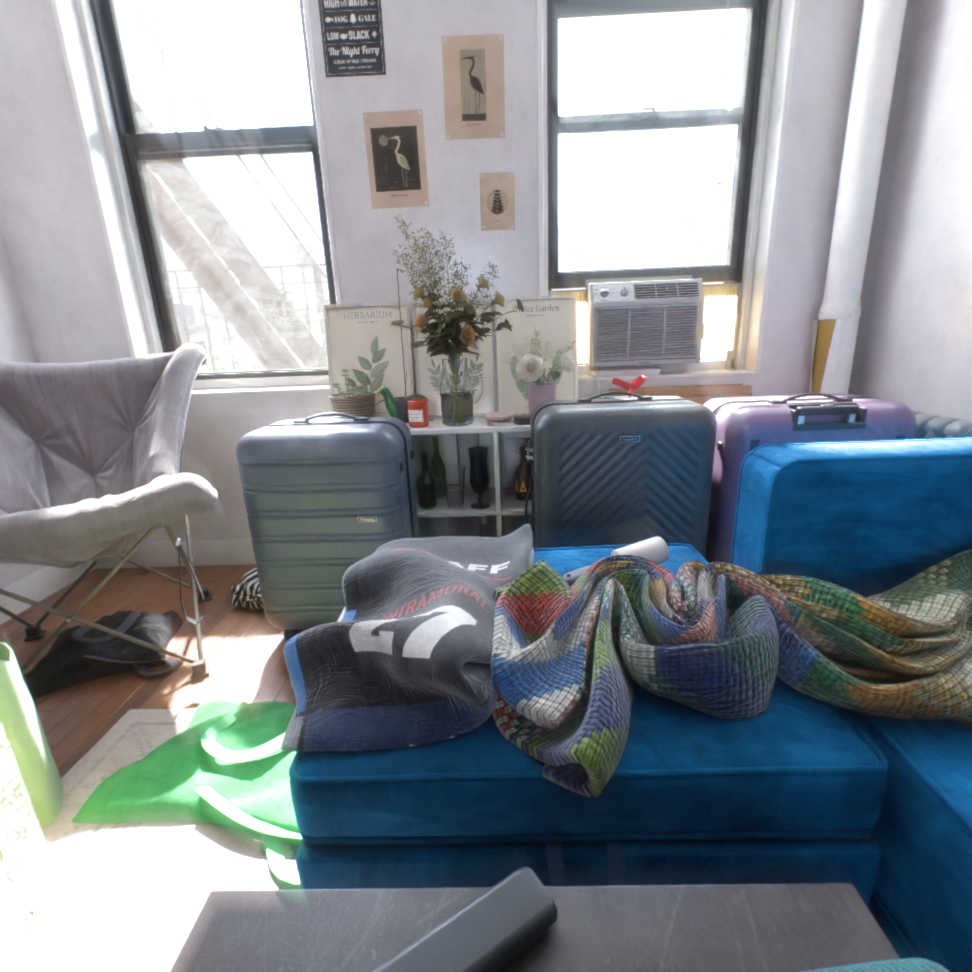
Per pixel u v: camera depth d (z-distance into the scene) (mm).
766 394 1984
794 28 1650
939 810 539
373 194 1810
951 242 1492
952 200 1484
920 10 1572
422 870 617
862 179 1656
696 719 641
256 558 1508
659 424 1408
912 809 573
